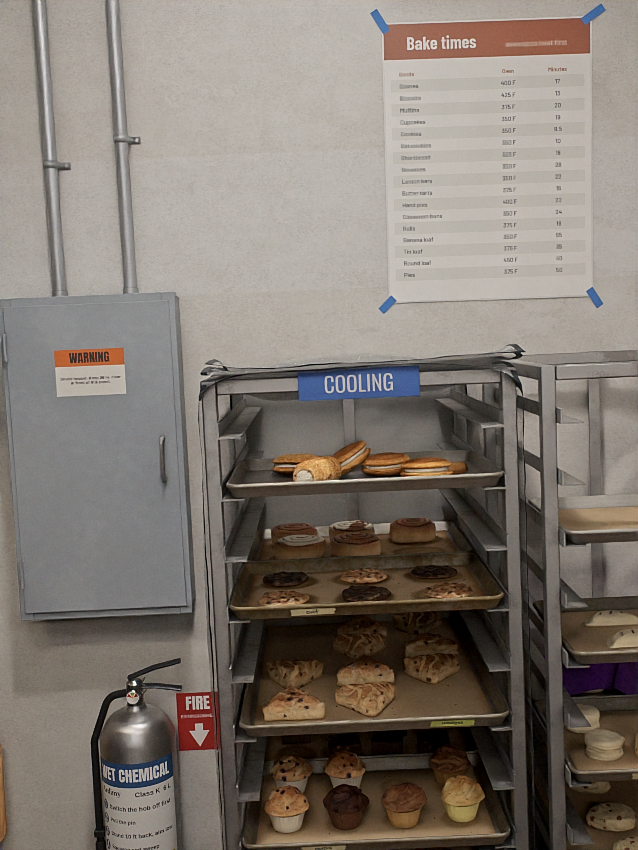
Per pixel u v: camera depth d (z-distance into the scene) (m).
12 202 2.299
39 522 2.243
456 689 1.887
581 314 2.336
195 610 2.392
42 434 2.225
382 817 1.835
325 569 1.992
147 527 2.247
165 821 2.267
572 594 1.759
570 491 2.375
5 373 2.218
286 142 2.293
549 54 2.279
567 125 2.294
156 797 2.249
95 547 2.250
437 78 2.281
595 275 2.328
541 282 2.326
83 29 2.266
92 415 2.222
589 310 2.336
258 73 2.278
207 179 2.299
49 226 2.276
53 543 2.248
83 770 2.426
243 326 2.331
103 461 2.232
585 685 2.108
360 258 2.319
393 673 1.927
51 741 2.419
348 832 1.787
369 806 1.880
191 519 2.372
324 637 2.241
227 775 1.737
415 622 2.224
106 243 2.310
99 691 2.408
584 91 2.287
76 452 2.229
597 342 2.343
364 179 2.303
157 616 2.393
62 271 2.287
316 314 2.330
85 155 2.291
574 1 2.271
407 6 2.268
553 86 2.285
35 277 2.316
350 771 1.920
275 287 2.323
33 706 2.410
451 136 2.293
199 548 2.379
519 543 1.705
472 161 2.299
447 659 1.951
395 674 1.982
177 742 2.422
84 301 2.205
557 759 1.740
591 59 2.281
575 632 1.867
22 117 2.282
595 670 2.122
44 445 2.227
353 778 1.925
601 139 2.300
